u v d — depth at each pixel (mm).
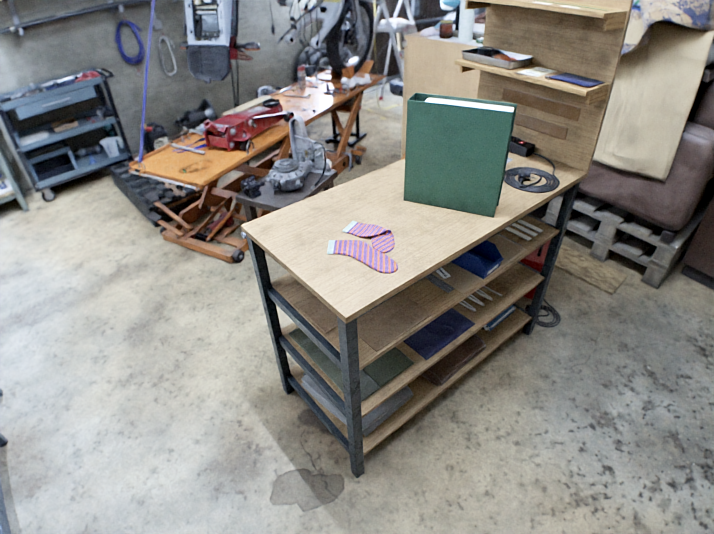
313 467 1523
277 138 2545
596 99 1249
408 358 1449
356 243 1163
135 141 3870
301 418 1684
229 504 1421
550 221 2555
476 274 1408
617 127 1962
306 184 2361
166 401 1764
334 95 3225
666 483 1380
